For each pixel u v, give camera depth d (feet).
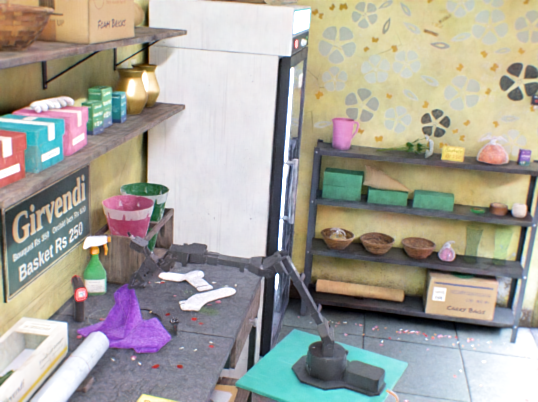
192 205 10.370
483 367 12.453
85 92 8.092
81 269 8.541
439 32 12.742
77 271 8.424
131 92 8.181
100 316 7.827
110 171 9.157
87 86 8.130
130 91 8.179
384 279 14.309
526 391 11.764
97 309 7.989
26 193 5.167
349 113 13.441
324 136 13.657
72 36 6.081
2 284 6.657
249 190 10.151
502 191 13.385
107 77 8.707
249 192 10.160
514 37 12.552
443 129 13.230
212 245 10.503
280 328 13.033
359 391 6.962
